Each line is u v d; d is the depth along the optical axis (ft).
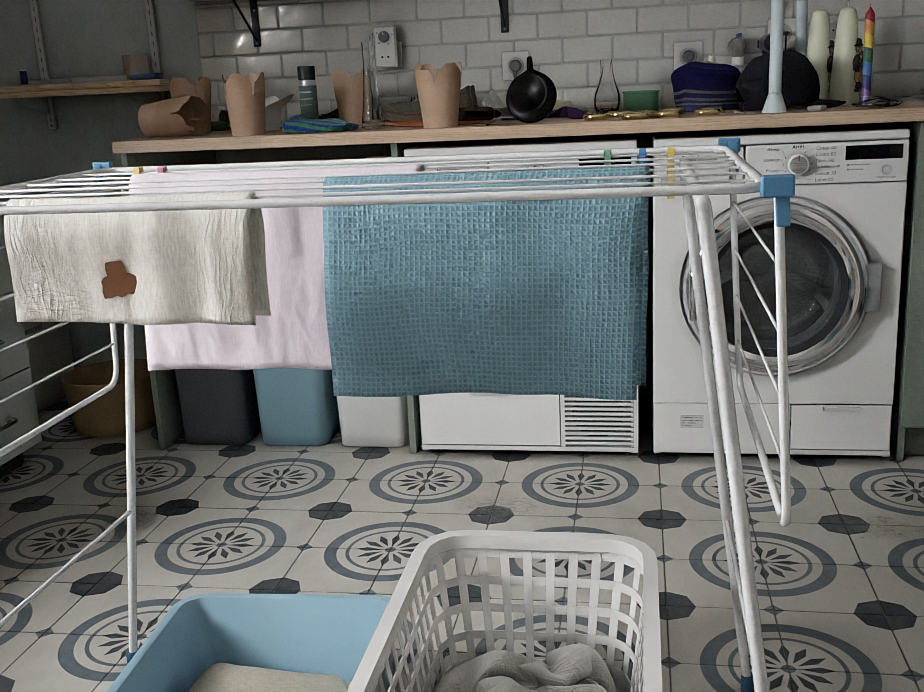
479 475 8.876
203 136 9.242
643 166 4.087
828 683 5.674
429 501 8.379
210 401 9.838
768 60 8.568
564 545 5.678
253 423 10.072
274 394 9.703
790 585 6.750
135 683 5.207
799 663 5.875
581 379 4.307
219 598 5.879
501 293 4.240
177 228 3.895
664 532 7.607
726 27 9.935
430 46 10.448
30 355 11.148
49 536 8.092
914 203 8.153
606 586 5.685
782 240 3.326
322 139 8.723
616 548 5.615
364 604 5.778
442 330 4.334
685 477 8.607
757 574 6.916
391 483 8.796
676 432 8.938
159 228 3.899
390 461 9.308
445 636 6.339
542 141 8.799
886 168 8.064
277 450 9.741
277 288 4.949
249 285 3.912
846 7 8.878
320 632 5.843
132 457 5.812
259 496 8.662
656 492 8.333
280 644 5.887
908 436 8.805
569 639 5.766
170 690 5.587
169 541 7.886
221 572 7.335
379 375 4.431
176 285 3.949
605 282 4.179
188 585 7.168
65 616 6.829
